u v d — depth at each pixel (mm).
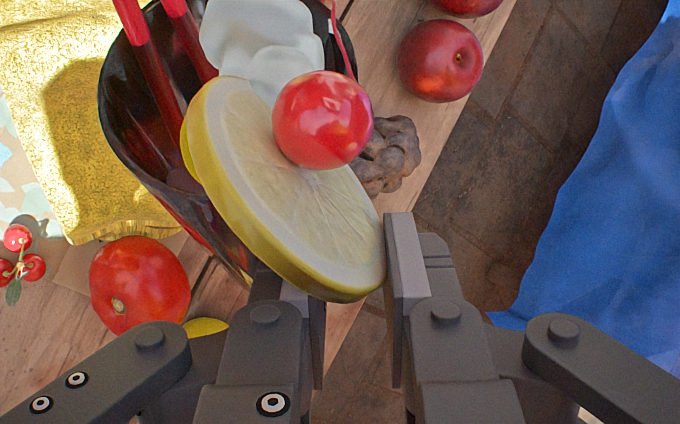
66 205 375
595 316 1264
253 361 82
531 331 87
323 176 121
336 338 532
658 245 1244
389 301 113
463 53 457
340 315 529
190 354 88
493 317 1445
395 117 482
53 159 364
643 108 1429
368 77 493
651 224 1272
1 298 374
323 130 100
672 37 1436
